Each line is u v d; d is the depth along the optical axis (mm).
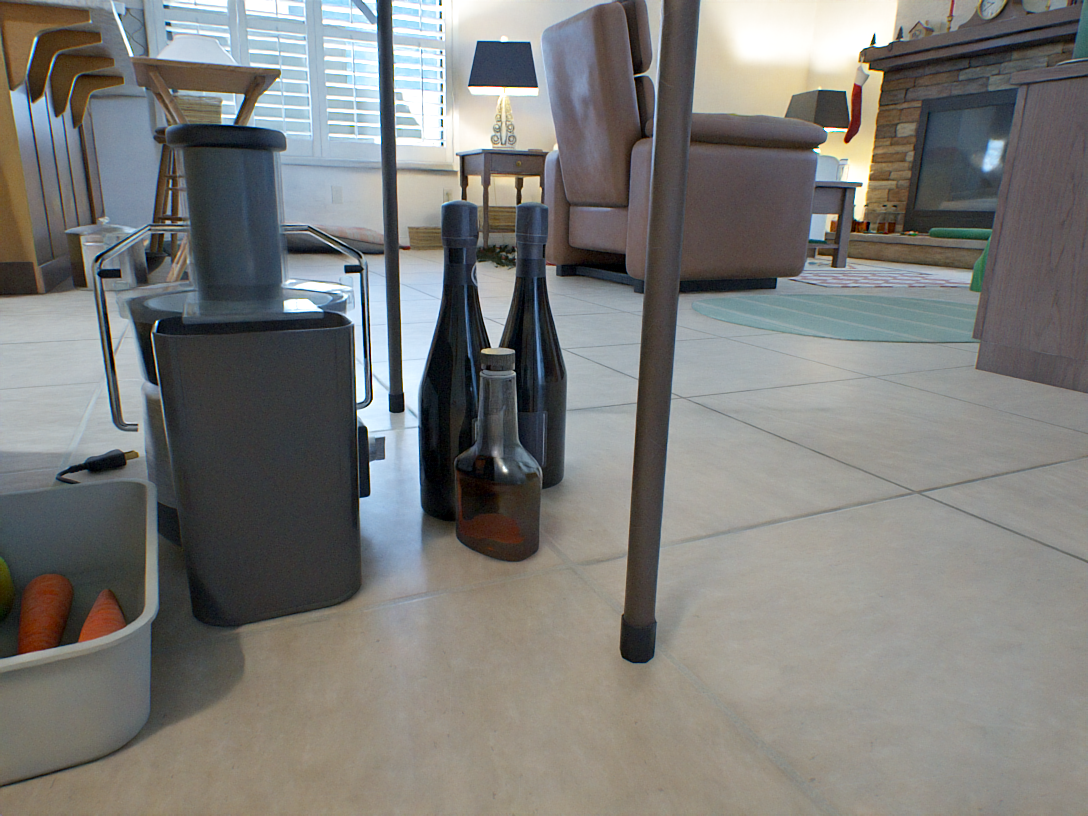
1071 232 1329
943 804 401
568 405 1185
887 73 4980
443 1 4748
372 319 1999
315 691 484
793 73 6072
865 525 756
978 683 506
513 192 5314
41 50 2497
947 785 415
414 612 580
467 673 506
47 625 505
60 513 596
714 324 2032
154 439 640
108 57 3013
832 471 910
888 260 4675
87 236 2411
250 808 390
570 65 2718
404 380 1328
